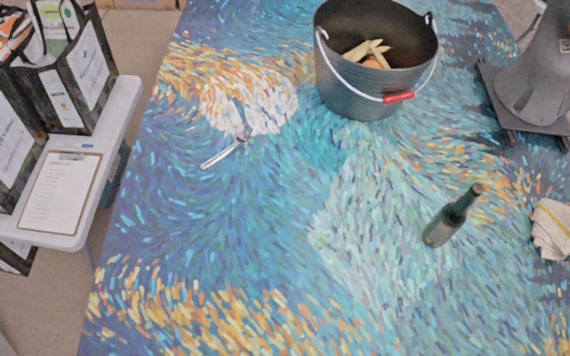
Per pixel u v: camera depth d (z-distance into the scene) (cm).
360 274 79.0
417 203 89.7
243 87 107.5
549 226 83.6
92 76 125.4
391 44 107.9
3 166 104.0
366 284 77.8
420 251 82.7
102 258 76.8
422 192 91.5
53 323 146.9
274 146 96.4
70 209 112.8
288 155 95.1
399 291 77.2
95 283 73.6
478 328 73.1
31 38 113.2
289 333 71.3
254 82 108.9
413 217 87.5
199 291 74.7
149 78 232.8
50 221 109.9
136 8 273.7
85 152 125.5
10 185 108.2
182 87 106.1
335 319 73.3
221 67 111.7
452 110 108.4
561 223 82.9
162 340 68.6
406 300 76.2
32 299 151.5
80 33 112.9
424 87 113.0
